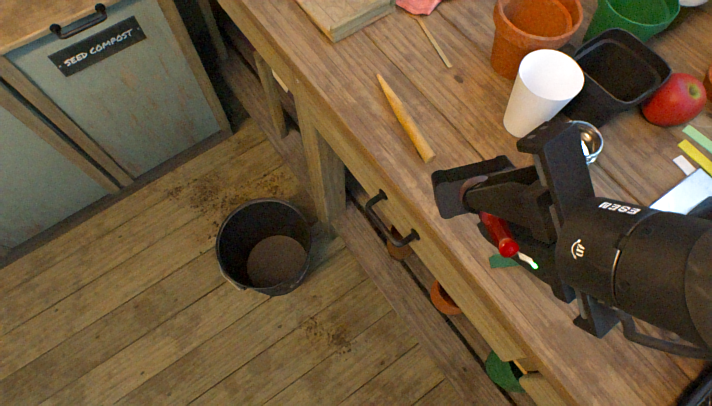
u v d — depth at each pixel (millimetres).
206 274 1436
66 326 1369
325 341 1354
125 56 1073
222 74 1544
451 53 657
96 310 1389
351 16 643
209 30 1431
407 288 1248
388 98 611
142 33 1048
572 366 484
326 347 1347
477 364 1167
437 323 1209
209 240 1481
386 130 603
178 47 1147
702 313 175
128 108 1203
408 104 620
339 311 1390
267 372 1318
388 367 1324
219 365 1325
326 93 628
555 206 245
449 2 698
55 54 960
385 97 625
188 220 1510
